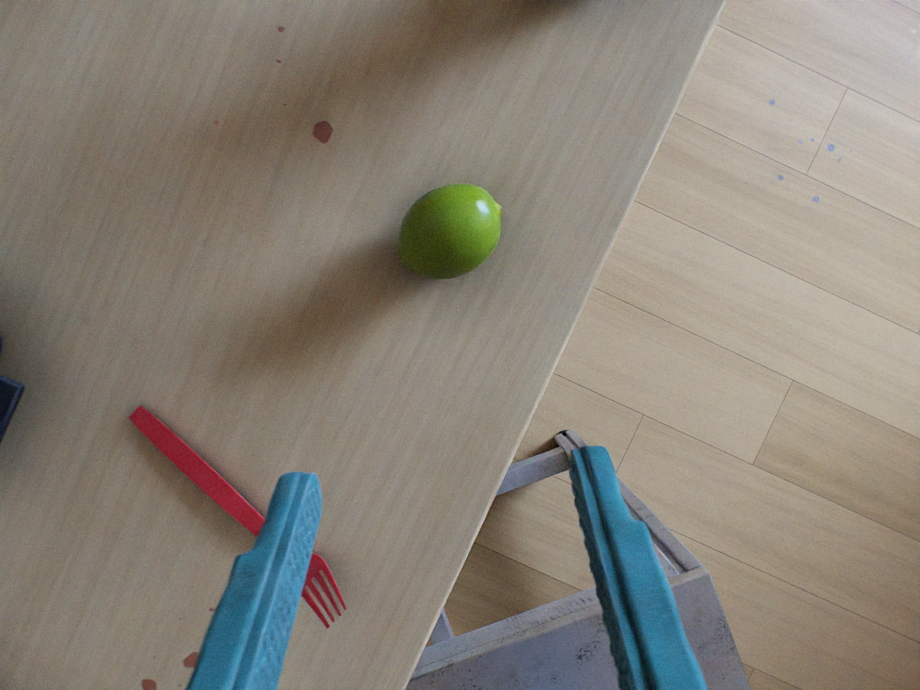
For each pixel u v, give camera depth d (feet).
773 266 4.320
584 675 2.049
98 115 1.488
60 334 1.508
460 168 1.504
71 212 1.497
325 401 1.523
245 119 1.493
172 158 1.495
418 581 1.544
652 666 0.438
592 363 4.332
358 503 1.534
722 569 4.403
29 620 1.536
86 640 1.540
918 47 4.270
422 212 1.327
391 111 1.496
